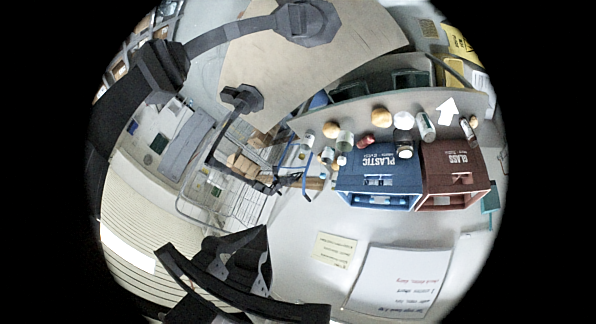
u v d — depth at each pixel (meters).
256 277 0.054
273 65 0.403
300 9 0.119
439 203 0.368
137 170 1.206
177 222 1.760
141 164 1.308
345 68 0.330
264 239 0.099
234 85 0.548
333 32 0.215
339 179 0.568
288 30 0.165
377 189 0.425
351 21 0.159
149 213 1.102
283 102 0.589
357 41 0.218
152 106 1.206
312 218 0.921
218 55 0.969
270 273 0.083
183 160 1.955
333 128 0.508
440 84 0.367
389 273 0.372
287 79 0.456
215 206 2.400
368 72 0.675
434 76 0.393
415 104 0.267
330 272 0.593
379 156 0.487
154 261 0.431
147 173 1.449
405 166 0.380
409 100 0.271
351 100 0.412
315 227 0.862
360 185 0.484
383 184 0.608
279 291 0.661
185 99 1.880
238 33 0.121
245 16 0.186
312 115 0.549
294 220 1.011
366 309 0.285
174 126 1.991
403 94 0.268
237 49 0.338
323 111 0.505
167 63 0.056
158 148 1.649
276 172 0.658
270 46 0.320
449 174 0.216
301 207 1.045
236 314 0.559
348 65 0.315
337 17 0.159
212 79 1.382
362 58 0.267
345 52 0.273
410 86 0.559
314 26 0.180
